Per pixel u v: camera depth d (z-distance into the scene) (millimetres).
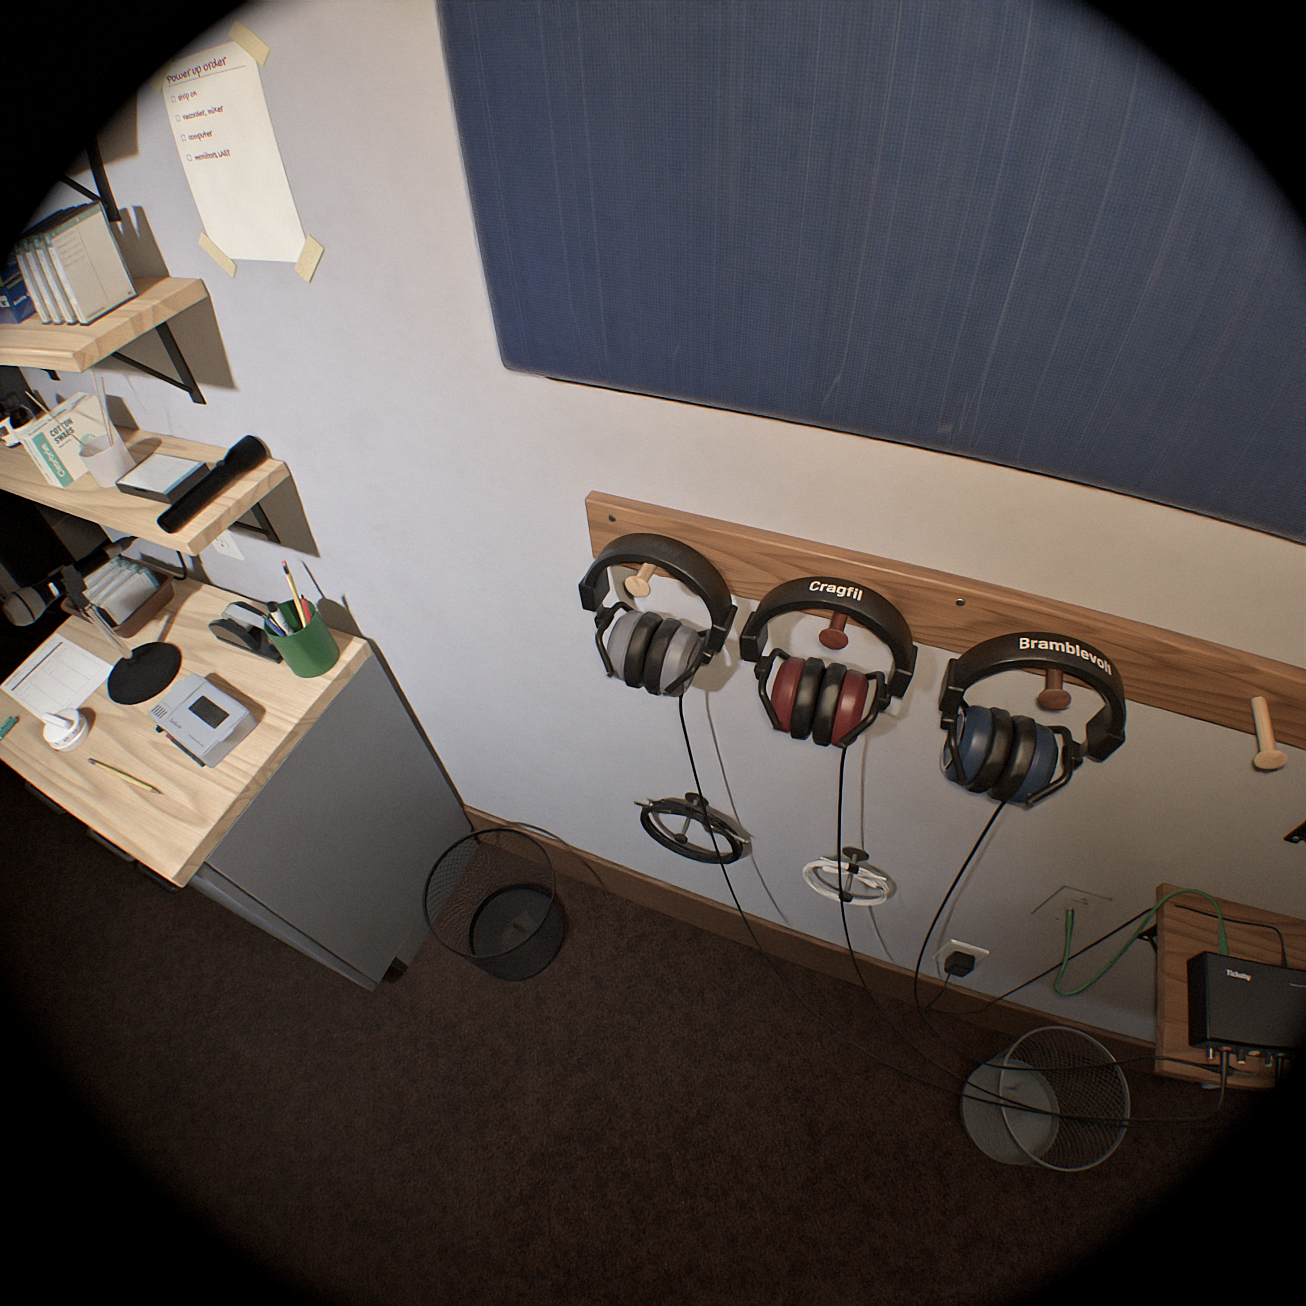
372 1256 1075
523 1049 1348
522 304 474
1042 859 829
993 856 866
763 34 302
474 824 1588
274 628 919
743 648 645
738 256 394
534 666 951
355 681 1059
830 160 337
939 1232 1097
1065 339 357
